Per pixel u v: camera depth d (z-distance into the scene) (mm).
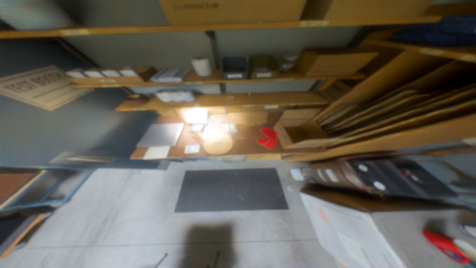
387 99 569
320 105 1136
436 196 562
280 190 1343
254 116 1160
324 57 471
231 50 631
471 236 520
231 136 1009
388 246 540
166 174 1522
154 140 922
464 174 565
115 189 1402
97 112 765
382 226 555
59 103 601
